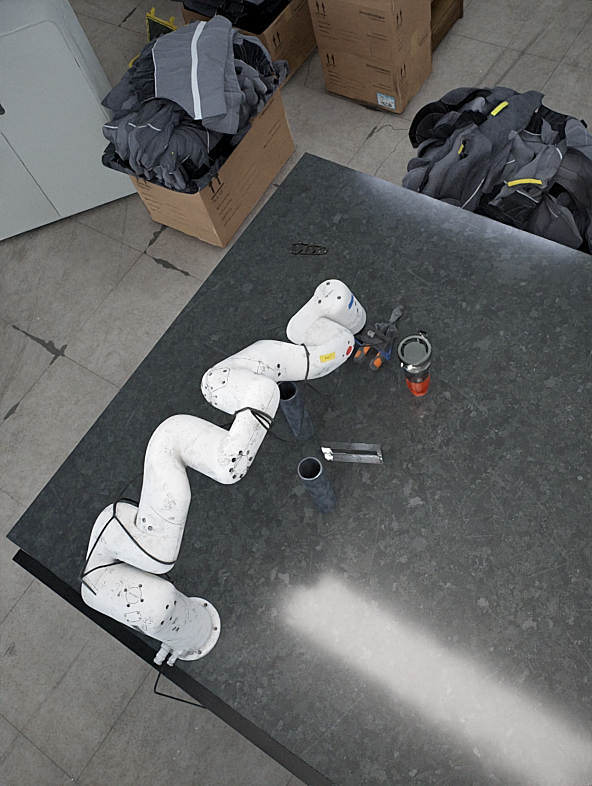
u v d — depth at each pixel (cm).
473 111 215.4
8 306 320.2
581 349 169.8
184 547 165.4
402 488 162.4
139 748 228.4
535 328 174.3
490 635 145.6
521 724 137.6
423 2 304.5
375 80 321.3
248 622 155.2
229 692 149.6
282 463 170.3
